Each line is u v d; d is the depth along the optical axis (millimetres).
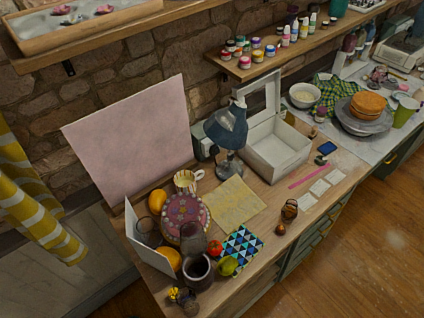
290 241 1019
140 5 634
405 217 2029
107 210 1134
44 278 1252
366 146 1313
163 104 965
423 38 1964
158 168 1151
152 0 648
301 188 1170
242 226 1060
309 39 1170
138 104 897
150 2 645
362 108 1256
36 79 806
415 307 1639
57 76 834
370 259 1837
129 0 686
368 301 1671
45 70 806
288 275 1792
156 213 1081
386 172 2182
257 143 1349
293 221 1070
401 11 2173
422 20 1878
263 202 1127
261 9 1210
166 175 1201
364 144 1322
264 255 987
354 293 1703
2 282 1105
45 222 892
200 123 1242
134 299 1729
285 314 1643
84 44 591
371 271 1786
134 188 1128
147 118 956
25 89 802
